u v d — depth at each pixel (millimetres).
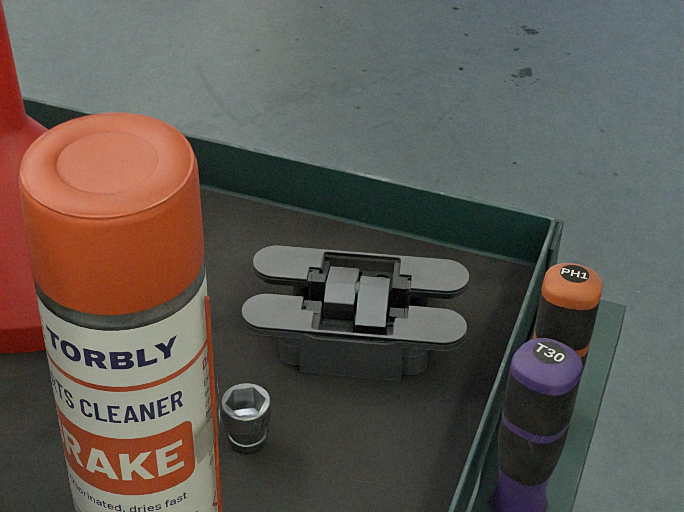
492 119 2346
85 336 495
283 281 740
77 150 485
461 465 681
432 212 801
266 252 752
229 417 665
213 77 2427
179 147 486
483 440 662
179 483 558
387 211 812
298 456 683
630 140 2307
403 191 798
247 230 815
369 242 809
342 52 2497
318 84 2416
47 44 2499
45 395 711
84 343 497
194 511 577
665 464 1768
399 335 705
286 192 830
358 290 724
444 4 2633
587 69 2470
